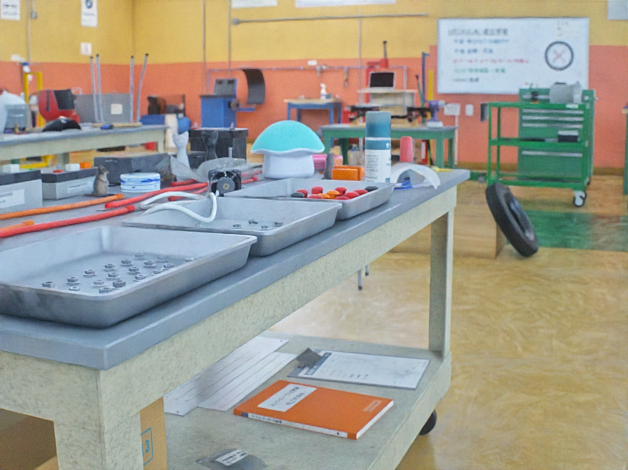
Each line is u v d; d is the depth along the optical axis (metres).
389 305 3.542
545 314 3.354
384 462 1.594
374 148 1.574
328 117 13.794
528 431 2.179
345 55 13.517
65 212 1.392
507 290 3.778
